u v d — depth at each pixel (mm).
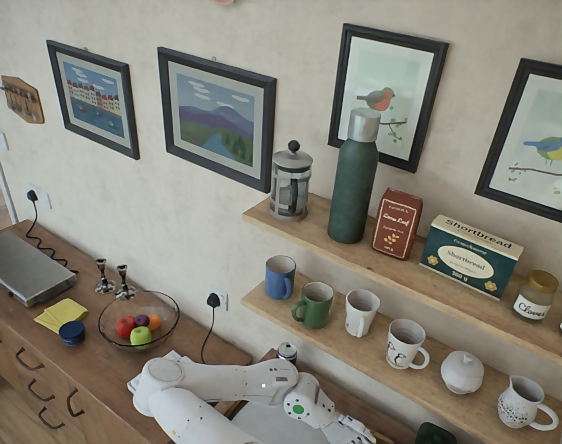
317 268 1296
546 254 914
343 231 983
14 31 1642
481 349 1101
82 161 1766
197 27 1164
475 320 838
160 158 1483
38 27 1550
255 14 1052
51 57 1550
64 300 1788
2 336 1833
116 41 1359
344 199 943
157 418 901
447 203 987
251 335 1629
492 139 877
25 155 2017
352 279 1239
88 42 1435
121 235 1844
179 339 1690
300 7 982
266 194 1283
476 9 798
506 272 850
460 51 842
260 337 1603
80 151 1743
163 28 1231
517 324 833
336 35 964
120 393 1479
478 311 854
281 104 1121
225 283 1581
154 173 1537
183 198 1507
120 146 1558
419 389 1030
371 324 1143
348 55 950
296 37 1019
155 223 1666
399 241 947
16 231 2156
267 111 1128
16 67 1741
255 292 1254
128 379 1526
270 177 1241
